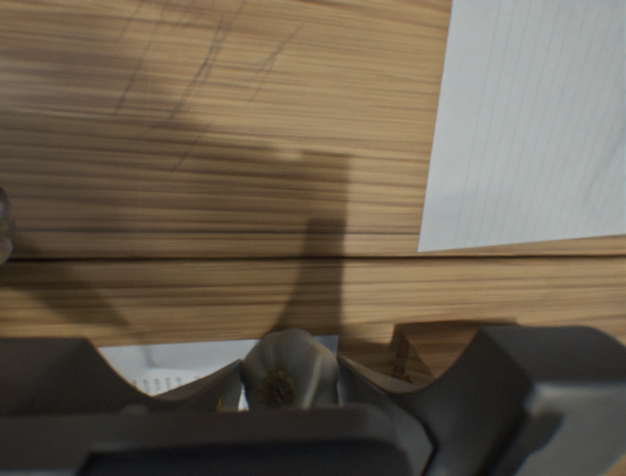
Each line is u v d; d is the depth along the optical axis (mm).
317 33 98
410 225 132
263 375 121
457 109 115
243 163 110
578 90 119
